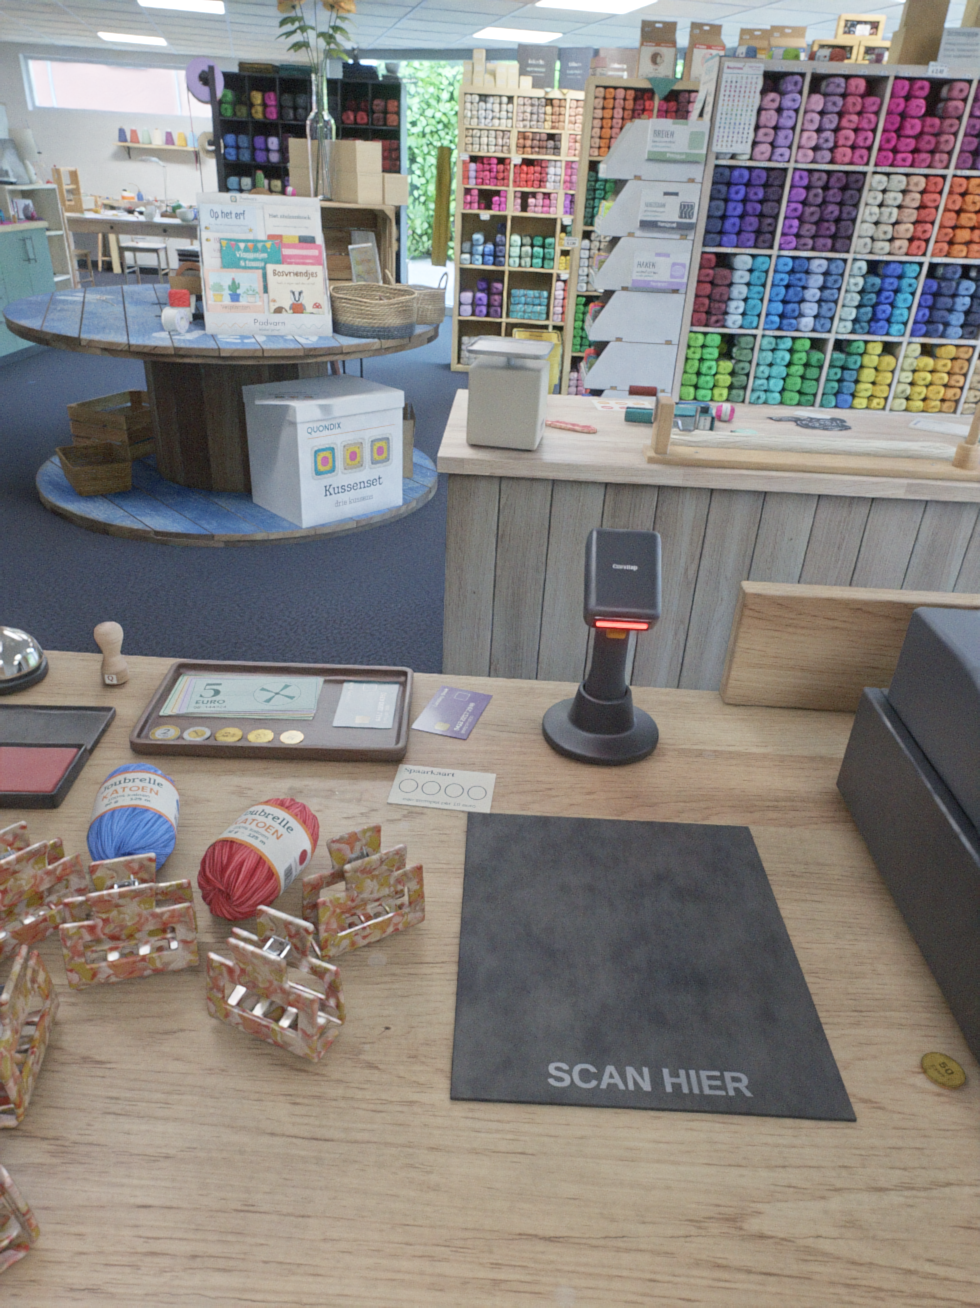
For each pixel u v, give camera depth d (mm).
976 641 637
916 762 655
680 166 4124
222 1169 477
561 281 6750
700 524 1986
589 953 615
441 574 3510
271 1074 527
